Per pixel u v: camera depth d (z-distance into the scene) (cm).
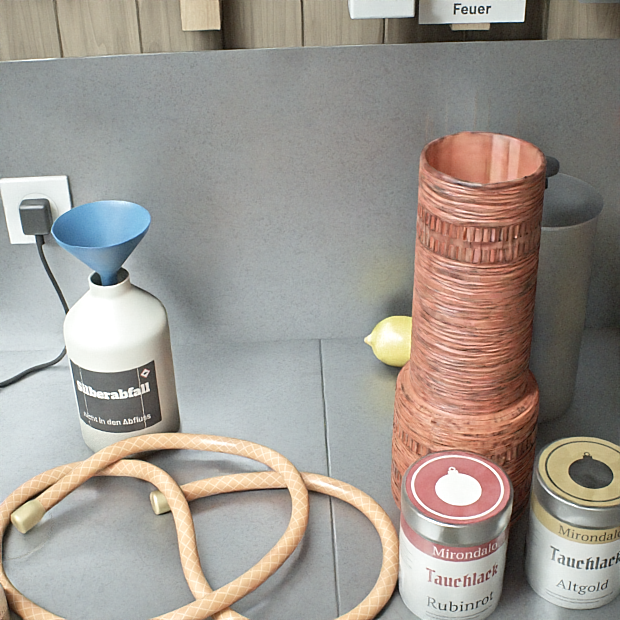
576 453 93.1
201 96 114.7
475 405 94.8
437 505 88.0
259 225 123.7
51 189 119.2
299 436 116.3
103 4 113.6
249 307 129.8
